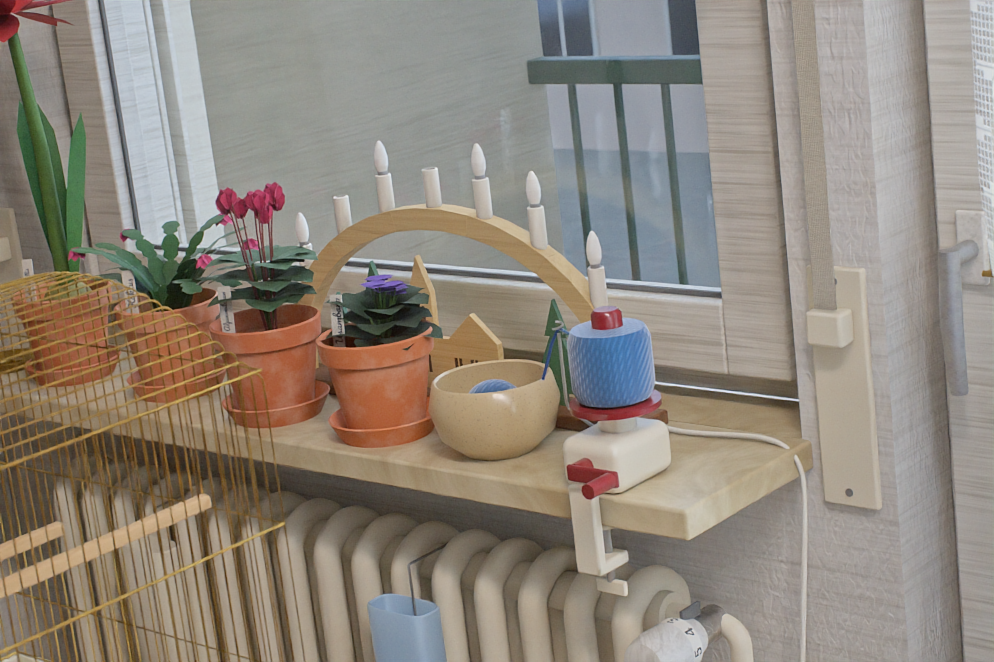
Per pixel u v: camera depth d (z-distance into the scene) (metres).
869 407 1.836
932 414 1.890
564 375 1.910
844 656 1.941
